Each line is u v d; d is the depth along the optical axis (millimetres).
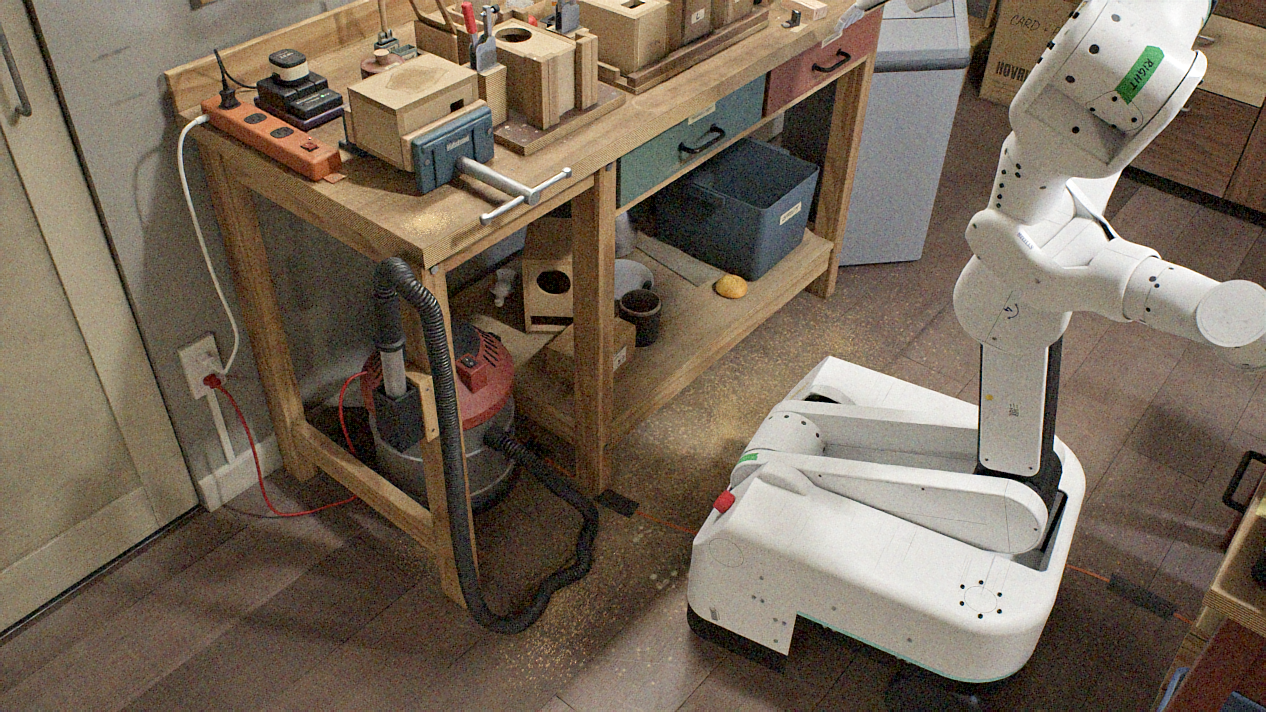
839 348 2720
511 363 2127
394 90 1545
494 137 1704
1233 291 1133
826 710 1925
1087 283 1244
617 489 2328
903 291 2915
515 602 2091
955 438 1835
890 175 2803
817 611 1777
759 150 2706
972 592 1668
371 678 1951
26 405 1835
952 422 1834
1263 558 1066
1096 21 1049
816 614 1782
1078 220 1300
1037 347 1461
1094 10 1047
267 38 1836
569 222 2418
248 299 2008
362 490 2126
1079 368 2683
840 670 1990
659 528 2246
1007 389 1588
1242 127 3055
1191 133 3158
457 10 1974
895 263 3018
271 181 1667
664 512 2280
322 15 1913
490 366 2063
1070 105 1137
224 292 2038
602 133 1743
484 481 2151
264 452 2295
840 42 2265
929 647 1695
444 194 1587
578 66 1720
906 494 1752
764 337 2745
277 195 1734
